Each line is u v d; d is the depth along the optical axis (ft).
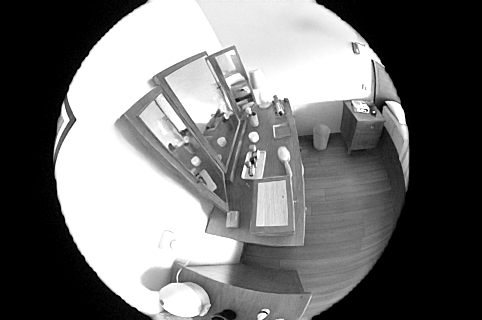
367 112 2.630
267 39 2.809
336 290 1.404
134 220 1.052
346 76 2.766
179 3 1.328
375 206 2.398
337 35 1.749
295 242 1.434
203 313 0.670
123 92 0.993
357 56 1.912
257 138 2.924
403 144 1.251
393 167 2.100
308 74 3.326
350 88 3.015
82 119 0.595
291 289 0.933
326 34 1.953
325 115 4.281
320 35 2.091
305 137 5.386
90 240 0.503
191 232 1.801
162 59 1.426
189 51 1.956
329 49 2.341
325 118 4.381
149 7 0.714
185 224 1.721
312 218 3.435
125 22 0.538
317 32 2.050
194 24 1.998
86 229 0.512
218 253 2.364
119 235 0.844
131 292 0.580
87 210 0.595
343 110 3.696
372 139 2.935
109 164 0.895
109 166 0.894
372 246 1.635
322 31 1.933
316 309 1.158
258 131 3.188
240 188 2.363
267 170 2.379
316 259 2.569
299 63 3.142
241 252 3.432
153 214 1.287
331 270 2.080
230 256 2.806
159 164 1.460
